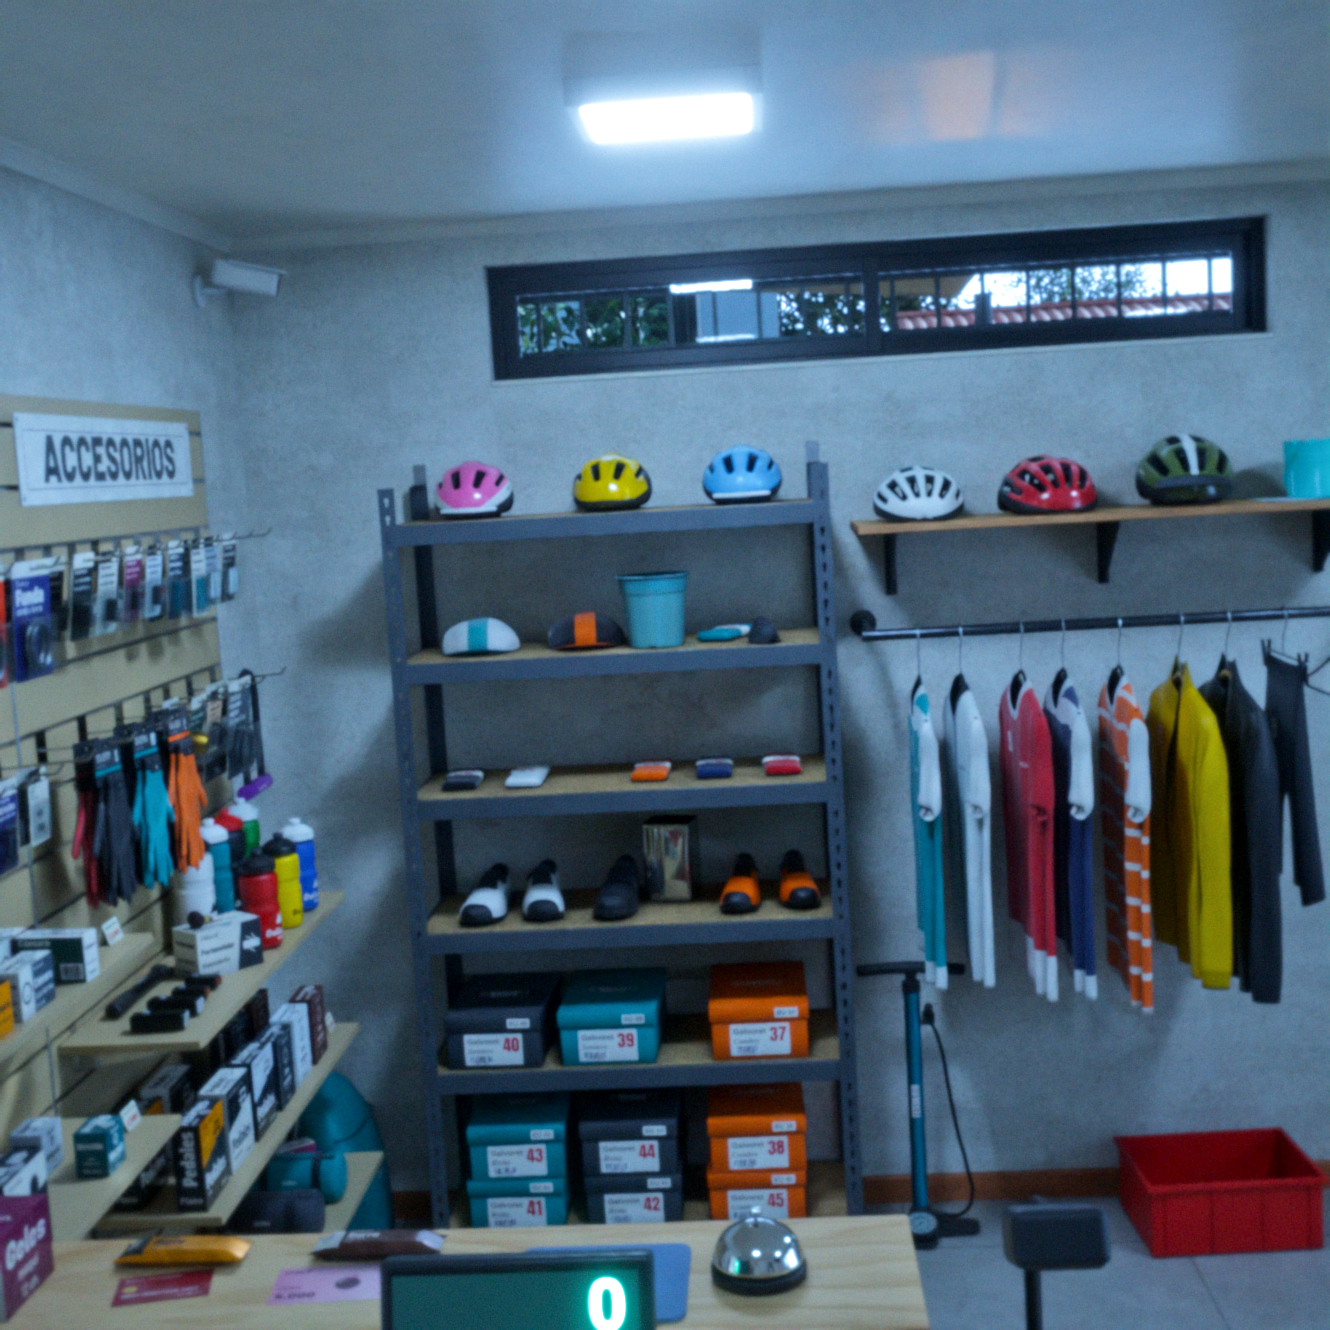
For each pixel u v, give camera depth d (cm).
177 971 321.3
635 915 387.7
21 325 289.2
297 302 406.0
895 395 400.7
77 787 278.6
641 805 375.3
